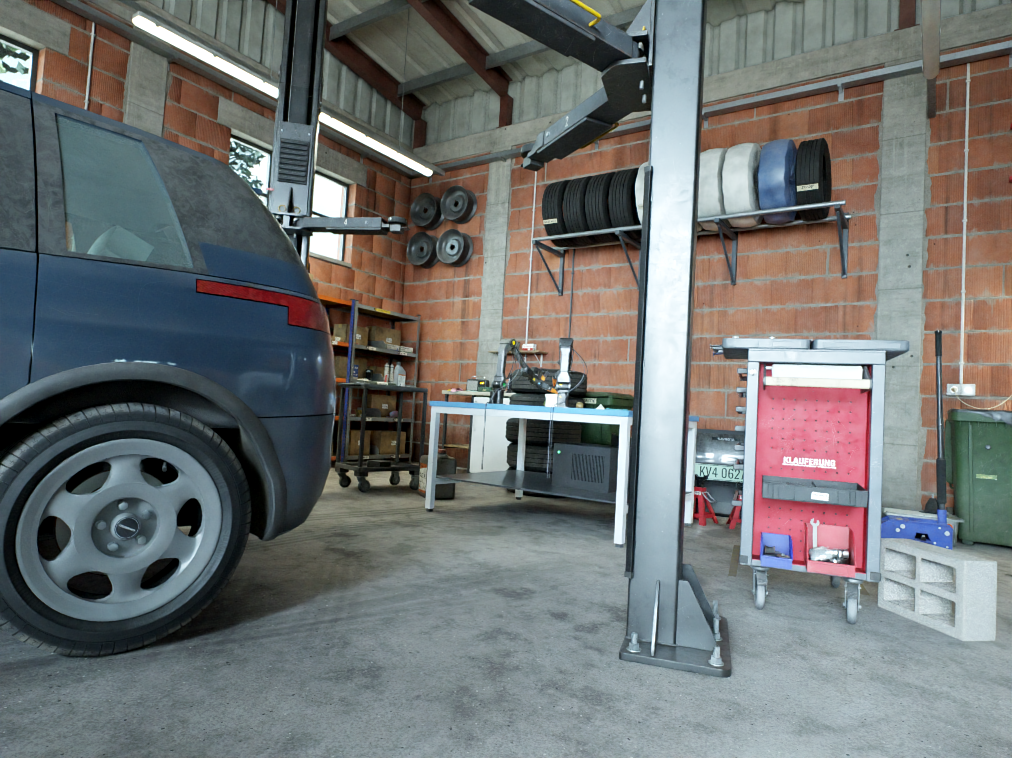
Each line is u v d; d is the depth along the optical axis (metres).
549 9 1.804
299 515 1.991
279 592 2.270
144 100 5.425
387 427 7.867
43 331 1.510
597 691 1.603
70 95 4.984
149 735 1.276
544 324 6.939
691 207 1.965
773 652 1.955
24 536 1.512
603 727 1.418
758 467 2.475
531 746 1.319
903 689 1.729
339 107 7.286
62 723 1.302
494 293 7.319
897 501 4.995
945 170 4.997
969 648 2.100
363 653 1.759
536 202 7.113
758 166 5.168
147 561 1.696
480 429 6.596
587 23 1.897
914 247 5.057
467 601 2.293
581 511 4.637
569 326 6.739
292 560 2.733
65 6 4.897
